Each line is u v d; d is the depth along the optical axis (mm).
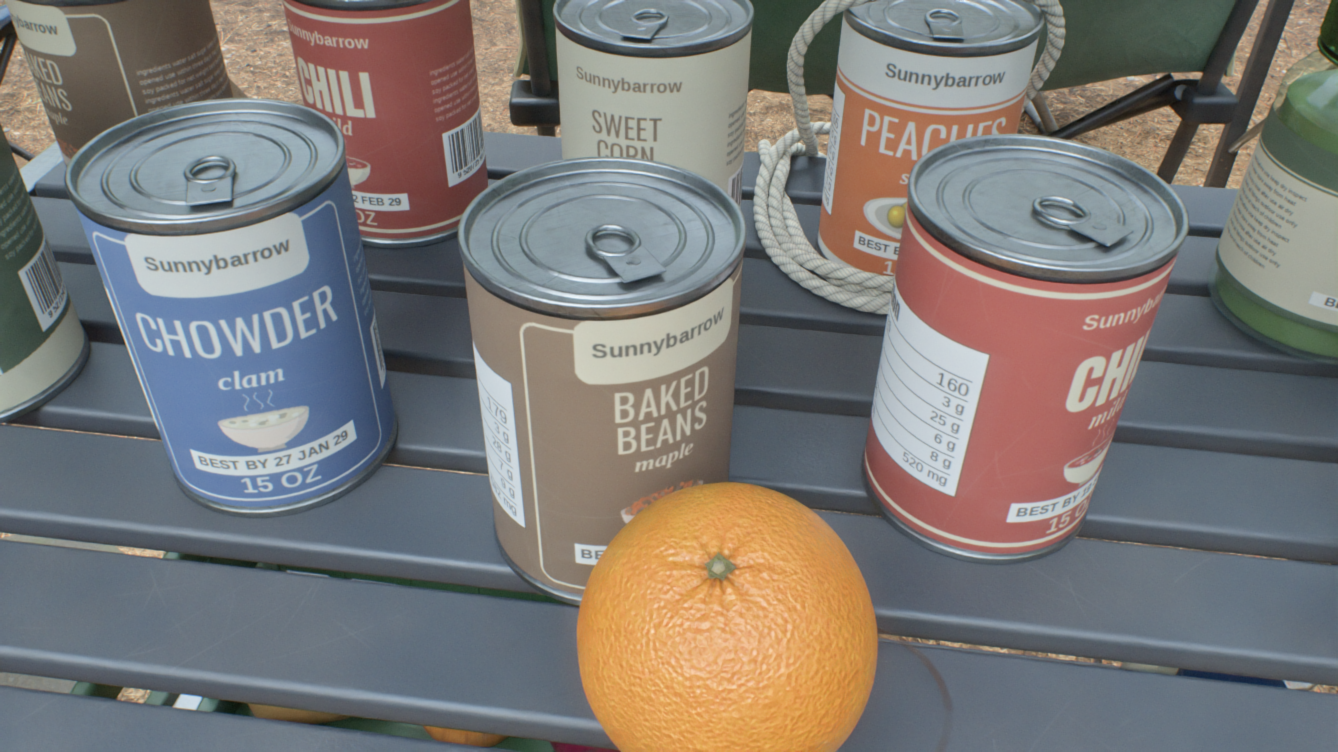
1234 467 384
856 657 251
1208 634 326
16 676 910
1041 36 867
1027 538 340
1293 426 401
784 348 433
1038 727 300
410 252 484
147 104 448
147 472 371
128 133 332
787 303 458
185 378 321
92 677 315
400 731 709
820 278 473
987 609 332
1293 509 368
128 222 287
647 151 412
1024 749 295
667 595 246
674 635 241
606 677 252
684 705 240
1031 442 314
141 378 335
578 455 291
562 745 662
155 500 361
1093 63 899
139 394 404
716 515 257
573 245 288
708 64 397
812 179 543
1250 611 333
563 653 317
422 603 330
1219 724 302
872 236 449
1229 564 348
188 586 333
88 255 482
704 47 391
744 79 420
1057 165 329
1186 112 939
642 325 266
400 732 709
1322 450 397
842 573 258
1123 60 900
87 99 441
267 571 339
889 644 321
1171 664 328
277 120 343
